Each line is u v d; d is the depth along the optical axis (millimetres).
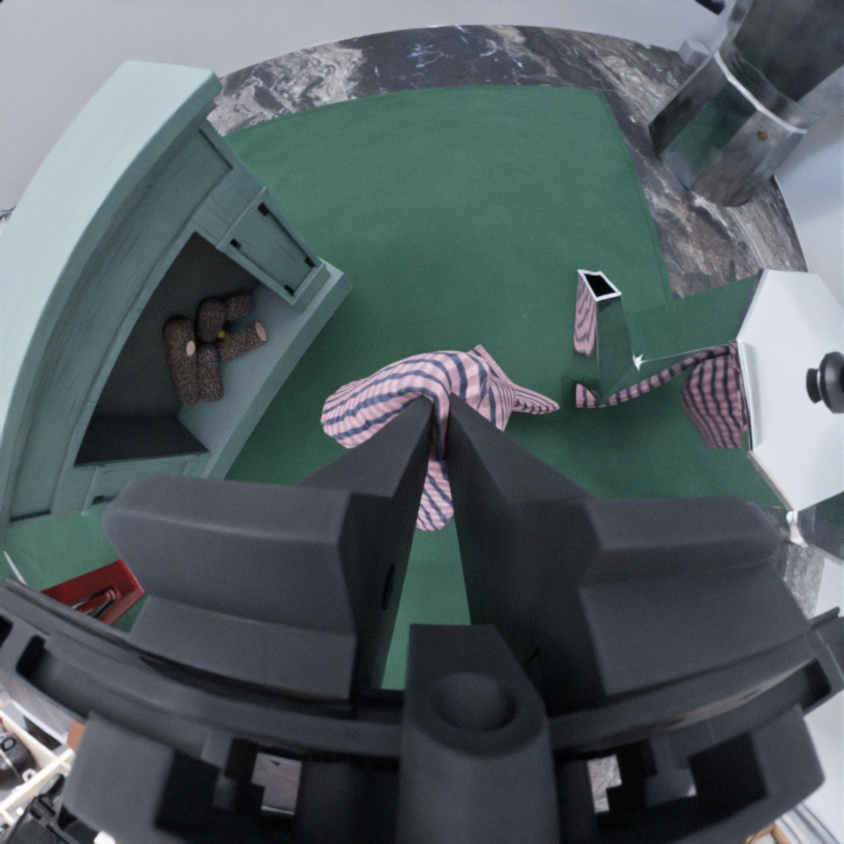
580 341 136
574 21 230
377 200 258
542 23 240
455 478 89
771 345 79
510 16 235
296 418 262
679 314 128
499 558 56
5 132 171
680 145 211
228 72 269
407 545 78
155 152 70
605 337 113
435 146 254
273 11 202
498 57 250
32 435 92
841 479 78
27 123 185
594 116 244
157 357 189
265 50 253
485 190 252
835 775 106
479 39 251
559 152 247
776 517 201
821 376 72
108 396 166
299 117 263
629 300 245
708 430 103
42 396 91
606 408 173
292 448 263
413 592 257
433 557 256
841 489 79
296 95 264
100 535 280
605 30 233
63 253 67
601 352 123
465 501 79
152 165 72
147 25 159
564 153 247
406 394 105
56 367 92
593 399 186
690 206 239
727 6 134
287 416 263
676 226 241
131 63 68
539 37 246
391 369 124
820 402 73
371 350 258
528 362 251
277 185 264
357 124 259
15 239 71
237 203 123
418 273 256
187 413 240
